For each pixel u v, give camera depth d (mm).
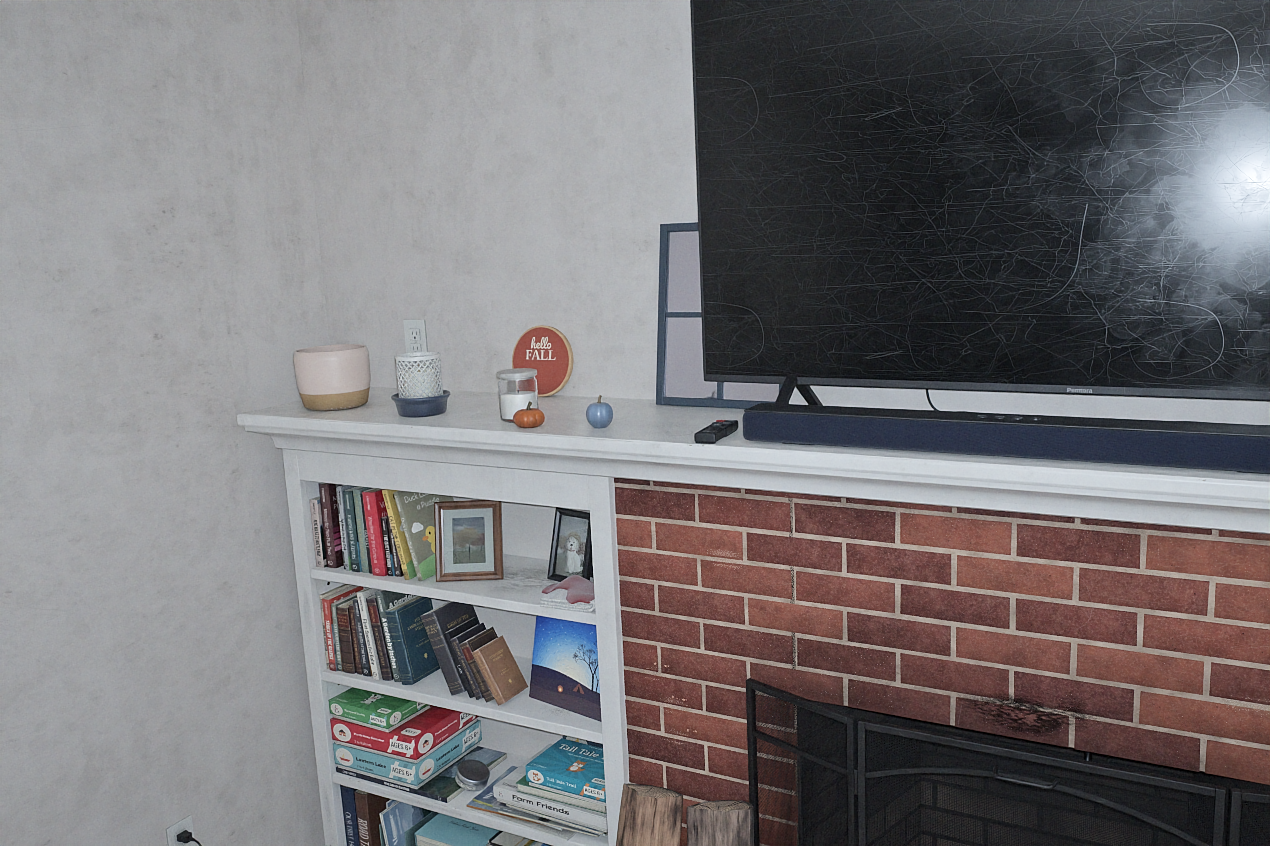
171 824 2603
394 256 2805
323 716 2802
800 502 2058
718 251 2164
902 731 1932
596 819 2434
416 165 2716
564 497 2297
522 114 2537
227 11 2626
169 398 2539
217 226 2632
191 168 2560
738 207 2126
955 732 2440
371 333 2893
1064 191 1832
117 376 2419
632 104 2393
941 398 2177
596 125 2447
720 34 2079
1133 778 1749
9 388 2208
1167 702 1796
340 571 2696
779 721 2164
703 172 2148
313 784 3004
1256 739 1739
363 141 2785
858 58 1960
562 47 2453
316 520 2712
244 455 2738
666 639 2261
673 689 2275
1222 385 1770
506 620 2822
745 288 2150
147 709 2529
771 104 2055
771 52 2036
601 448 2084
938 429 1790
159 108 2477
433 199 2710
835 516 2025
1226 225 1725
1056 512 1788
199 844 2589
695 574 2197
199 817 2674
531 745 2859
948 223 1935
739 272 2150
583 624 2463
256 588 2794
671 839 2270
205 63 2579
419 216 2741
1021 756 1834
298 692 2938
